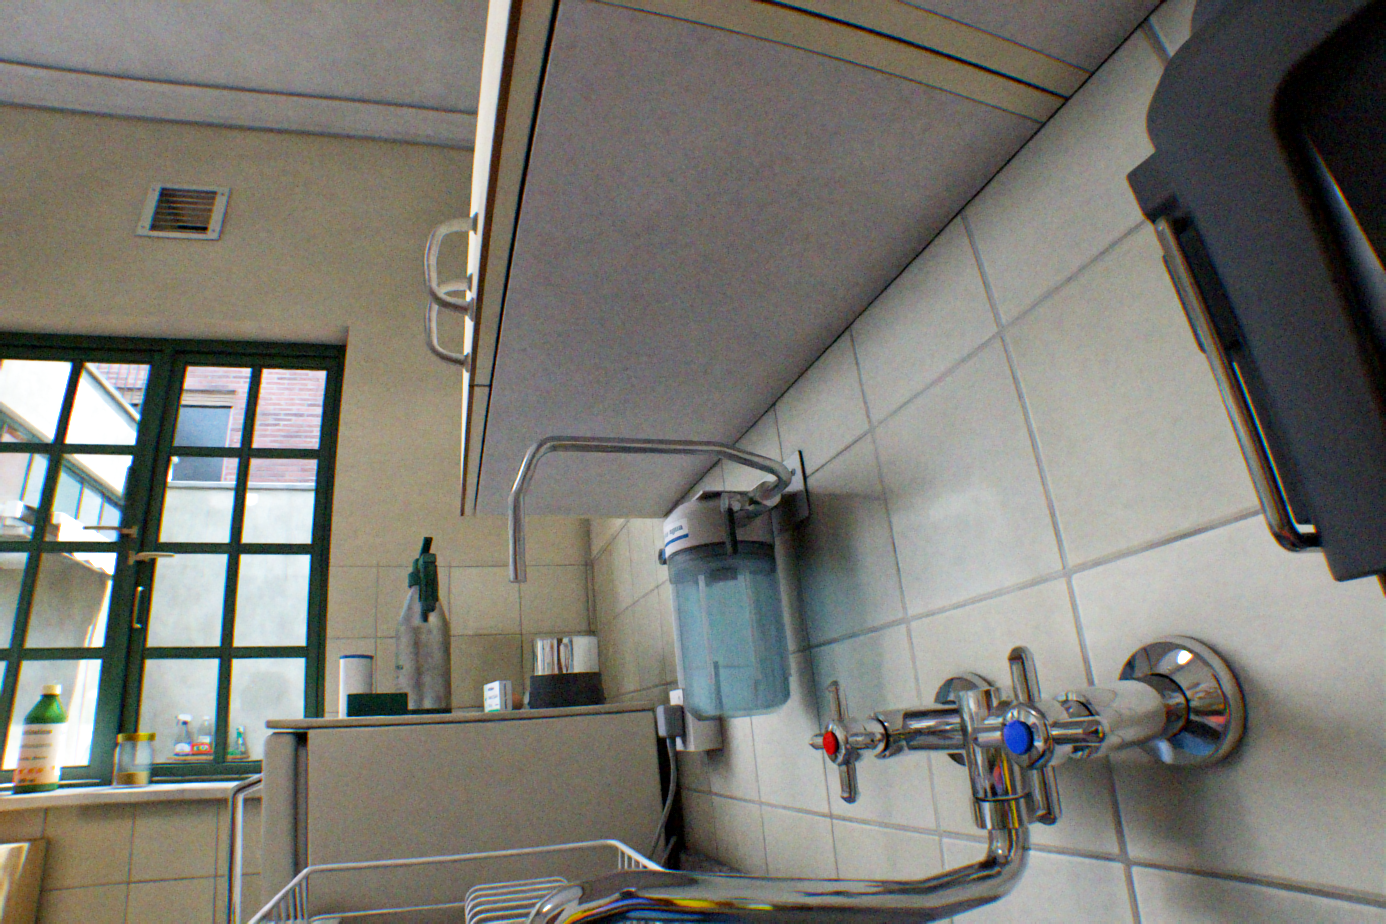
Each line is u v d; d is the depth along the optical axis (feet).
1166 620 0.971
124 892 3.527
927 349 1.551
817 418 2.035
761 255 1.534
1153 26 0.966
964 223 1.421
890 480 1.687
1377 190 0.231
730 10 0.944
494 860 2.730
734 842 2.534
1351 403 0.229
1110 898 1.022
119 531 4.374
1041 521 1.225
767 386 2.173
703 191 1.321
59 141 4.913
